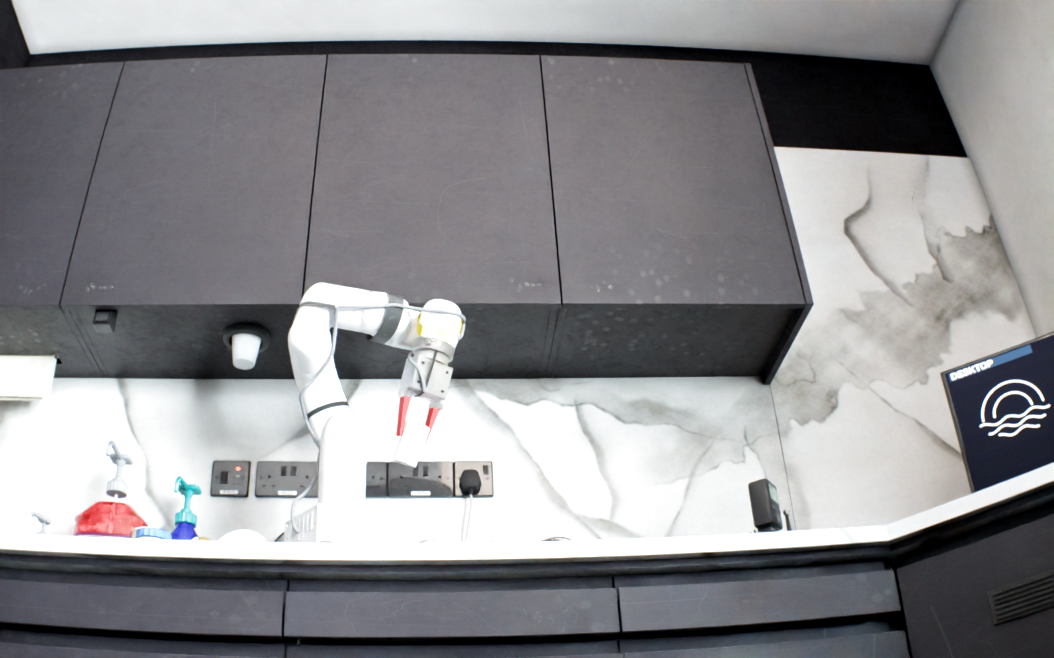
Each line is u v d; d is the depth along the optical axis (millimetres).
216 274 2042
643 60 2476
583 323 2175
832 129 2906
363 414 2285
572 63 2451
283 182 2185
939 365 2465
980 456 2019
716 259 2151
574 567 1513
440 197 2190
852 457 2307
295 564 1483
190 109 2291
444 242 2124
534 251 2128
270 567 1477
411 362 1825
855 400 2393
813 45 3050
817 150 2840
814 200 2733
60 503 2102
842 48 3061
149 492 2138
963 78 2894
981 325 2545
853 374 2433
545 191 2219
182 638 1446
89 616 1403
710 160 2307
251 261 2066
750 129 2373
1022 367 2043
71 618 1398
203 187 2165
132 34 2864
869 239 2673
